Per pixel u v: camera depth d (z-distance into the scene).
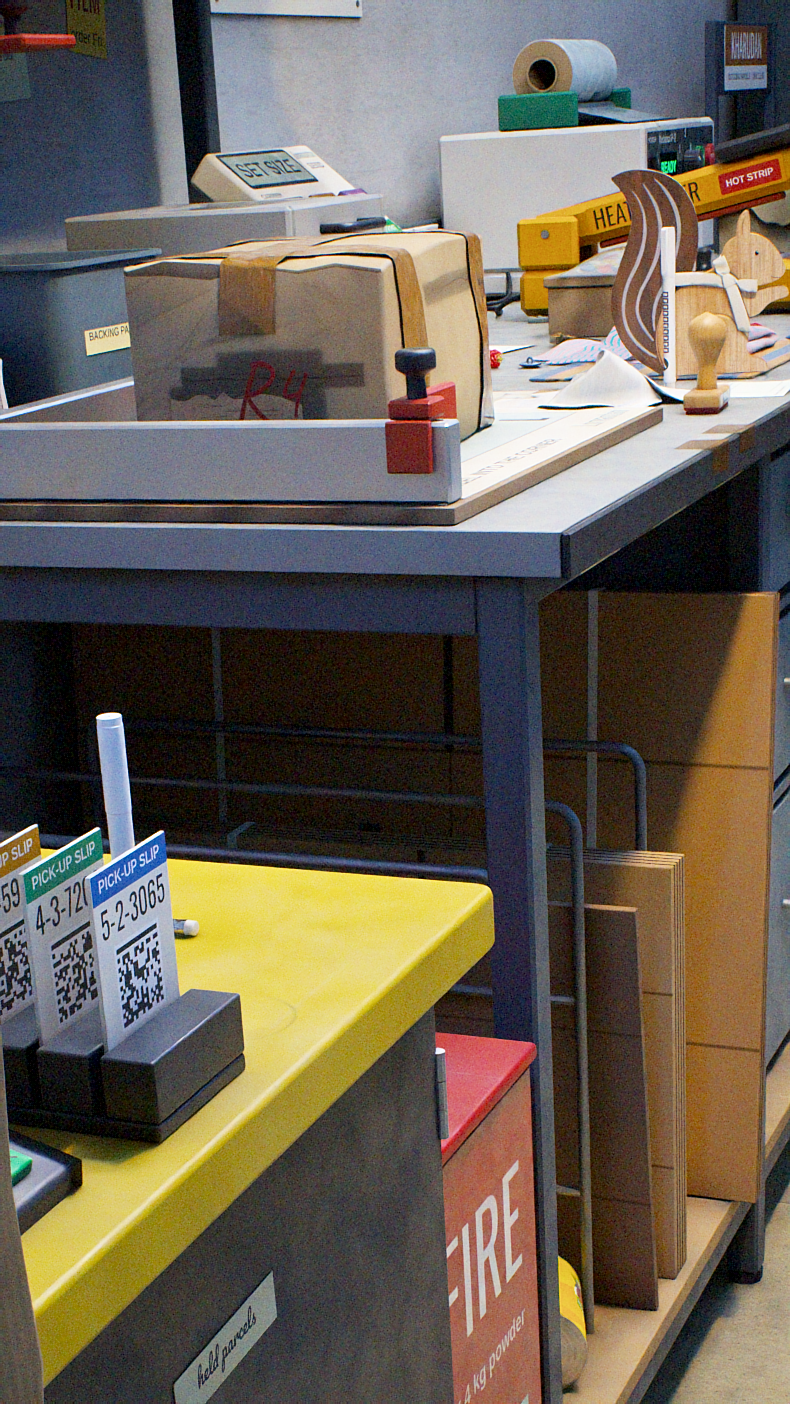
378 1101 1.087
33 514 1.510
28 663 2.229
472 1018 1.824
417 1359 1.171
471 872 1.565
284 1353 1.012
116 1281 0.786
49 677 2.268
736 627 1.919
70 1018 0.883
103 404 1.690
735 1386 2.033
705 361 1.806
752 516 1.925
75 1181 0.820
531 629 1.405
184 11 2.281
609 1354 1.831
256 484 1.444
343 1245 1.064
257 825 1.983
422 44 2.976
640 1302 1.893
